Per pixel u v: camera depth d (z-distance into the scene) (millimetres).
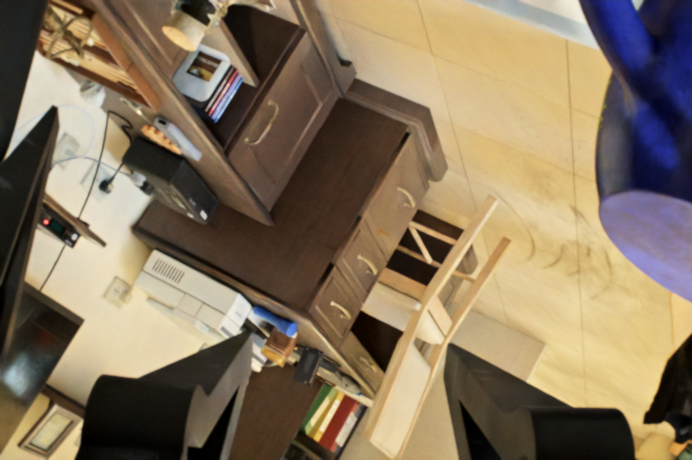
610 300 3881
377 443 3427
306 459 4600
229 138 2726
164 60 2301
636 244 284
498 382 237
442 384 5086
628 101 262
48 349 2726
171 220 3197
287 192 3141
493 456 241
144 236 3176
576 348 4802
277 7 2775
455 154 3360
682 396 3100
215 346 248
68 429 3166
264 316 3117
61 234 2537
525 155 3061
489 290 4684
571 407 203
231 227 3141
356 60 3087
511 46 2501
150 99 2360
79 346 3246
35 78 2584
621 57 253
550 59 2457
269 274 3056
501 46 2528
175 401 194
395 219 3310
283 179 3051
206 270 3093
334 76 3040
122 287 3307
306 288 3013
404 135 3124
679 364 3168
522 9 459
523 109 2783
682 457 4147
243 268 3082
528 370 4962
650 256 285
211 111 2671
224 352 244
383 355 3957
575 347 4795
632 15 251
